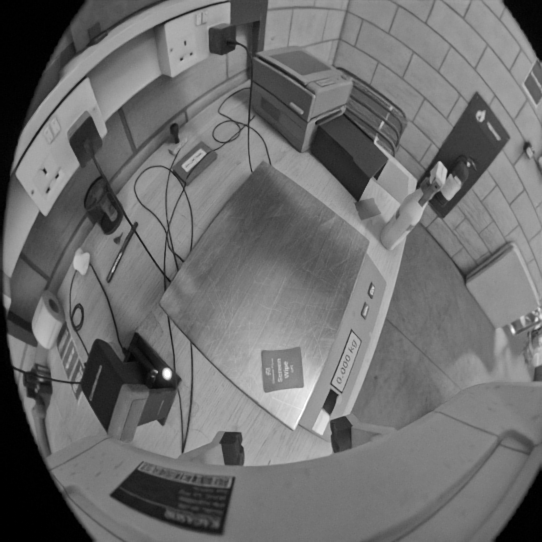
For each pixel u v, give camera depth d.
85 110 0.123
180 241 0.398
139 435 0.247
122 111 0.345
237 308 0.302
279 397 0.269
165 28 0.165
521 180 0.800
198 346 0.271
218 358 0.272
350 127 0.518
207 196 0.448
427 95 1.085
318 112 0.463
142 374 0.253
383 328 1.388
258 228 0.356
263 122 0.577
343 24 1.088
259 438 0.302
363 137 0.513
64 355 0.232
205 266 0.314
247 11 0.438
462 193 1.327
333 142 0.479
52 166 0.103
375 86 1.316
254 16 0.475
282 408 0.264
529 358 1.647
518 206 0.921
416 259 1.678
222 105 0.585
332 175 0.542
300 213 0.383
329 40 1.112
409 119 1.317
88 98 0.119
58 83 0.063
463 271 1.760
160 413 0.241
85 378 0.132
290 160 0.533
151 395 0.203
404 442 0.051
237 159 0.503
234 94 0.619
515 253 1.055
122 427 0.131
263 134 0.555
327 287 0.341
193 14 0.187
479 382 1.355
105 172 0.380
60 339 0.238
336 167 0.517
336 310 0.330
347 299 0.340
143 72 0.206
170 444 0.261
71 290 0.289
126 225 0.382
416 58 0.956
